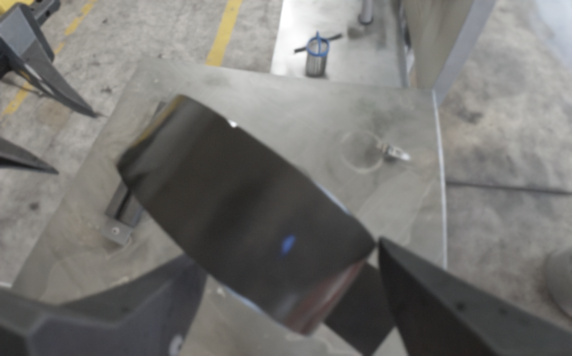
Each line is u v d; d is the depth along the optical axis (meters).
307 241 0.064
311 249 0.063
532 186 0.658
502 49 1.068
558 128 0.728
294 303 0.059
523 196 0.653
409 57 0.818
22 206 1.292
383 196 0.302
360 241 0.066
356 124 0.388
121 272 0.331
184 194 0.078
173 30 1.951
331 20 0.872
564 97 0.785
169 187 0.081
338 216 0.067
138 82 0.581
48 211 1.248
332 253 0.063
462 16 0.391
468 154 0.850
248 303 0.058
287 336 0.226
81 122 1.607
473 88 1.018
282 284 0.060
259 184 0.073
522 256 0.542
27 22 0.189
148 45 1.915
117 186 0.432
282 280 0.060
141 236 0.364
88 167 0.469
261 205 0.070
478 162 0.811
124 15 2.212
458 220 0.713
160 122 0.108
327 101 0.433
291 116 0.436
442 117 1.001
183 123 0.098
